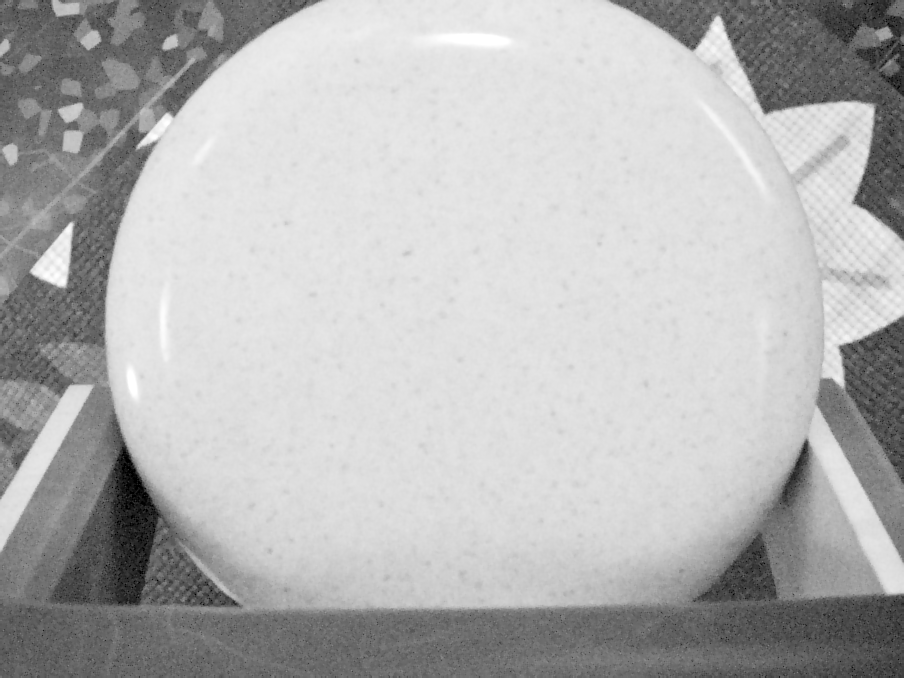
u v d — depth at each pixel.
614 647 0.093
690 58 0.142
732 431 0.136
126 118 0.225
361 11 0.141
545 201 0.137
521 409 0.137
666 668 0.091
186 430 0.140
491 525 0.137
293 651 0.093
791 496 0.151
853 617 0.095
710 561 0.139
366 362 0.138
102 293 0.223
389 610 0.097
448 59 0.138
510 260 0.138
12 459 0.223
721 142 0.137
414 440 0.138
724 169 0.137
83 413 0.152
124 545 0.148
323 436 0.139
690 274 0.136
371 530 0.138
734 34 0.216
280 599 0.140
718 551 0.139
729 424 0.136
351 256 0.139
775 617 0.095
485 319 0.138
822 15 0.217
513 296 0.138
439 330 0.138
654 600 0.139
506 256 0.138
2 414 0.224
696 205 0.136
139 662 0.092
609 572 0.137
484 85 0.138
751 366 0.136
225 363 0.139
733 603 0.097
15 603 0.097
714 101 0.139
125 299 0.143
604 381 0.137
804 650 0.092
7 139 0.227
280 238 0.139
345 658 0.093
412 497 0.138
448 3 0.140
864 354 0.214
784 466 0.140
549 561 0.137
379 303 0.138
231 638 0.094
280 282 0.139
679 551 0.137
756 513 0.140
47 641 0.094
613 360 0.137
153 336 0.140
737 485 0.137
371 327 0.138
